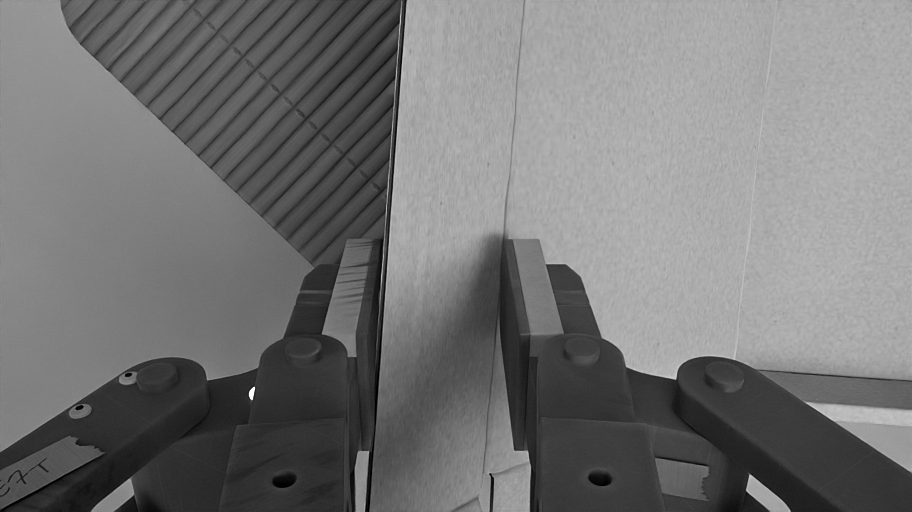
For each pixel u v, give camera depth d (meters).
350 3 0.269
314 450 0.083
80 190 0.275
